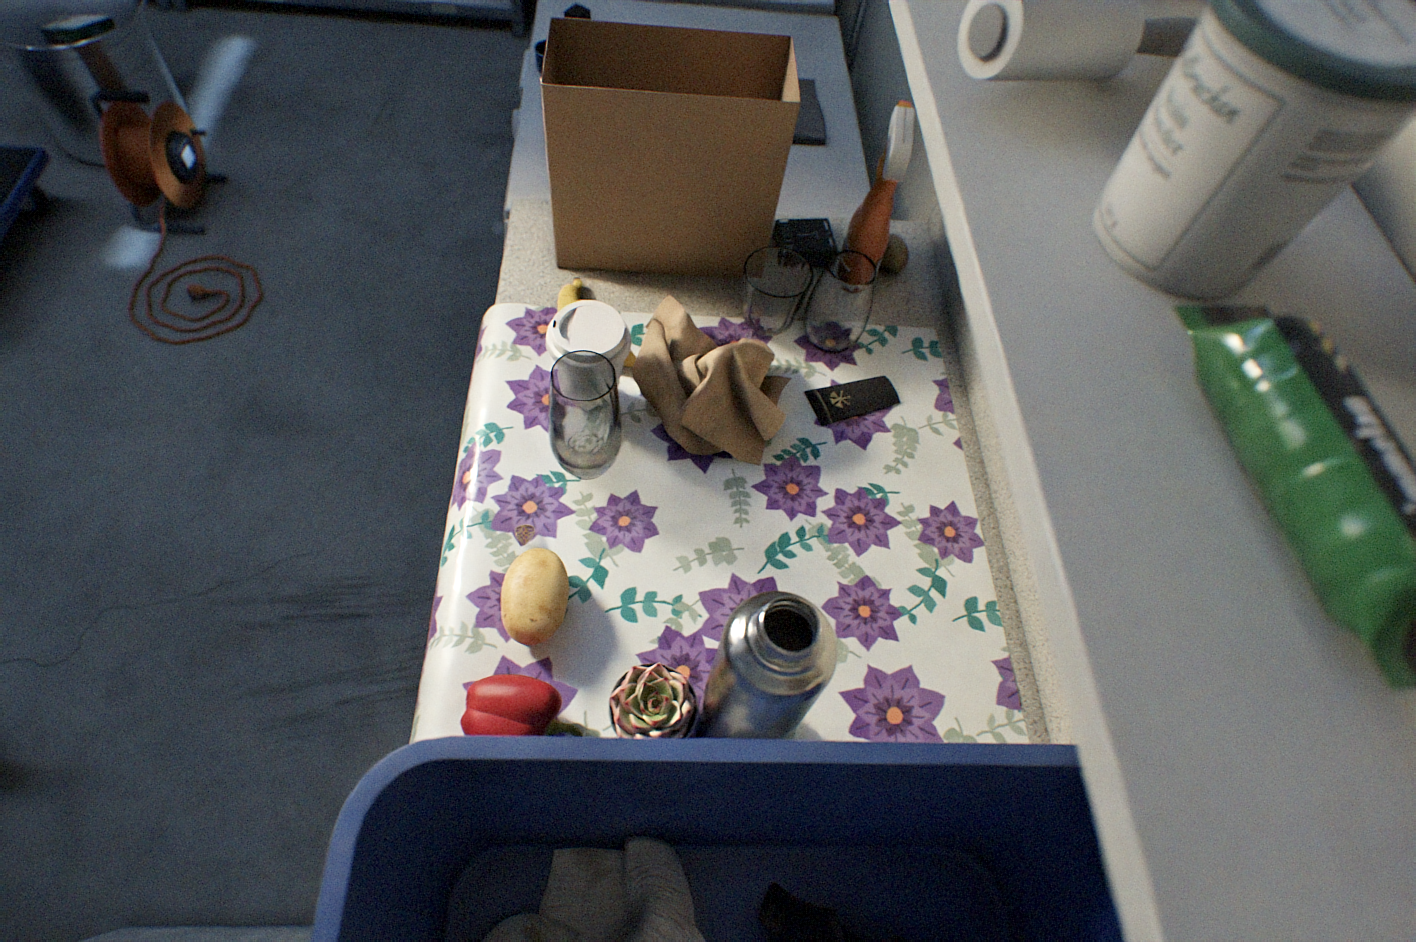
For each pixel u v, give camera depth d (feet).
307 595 5.739
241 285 7.151
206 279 7.190
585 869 2.281
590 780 1.812
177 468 6.183
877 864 2.355
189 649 5.473
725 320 3.441
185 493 6.078
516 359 3.220
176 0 9.137
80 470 6.107
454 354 6.976
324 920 1.509
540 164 4.123
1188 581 1.121
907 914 2.293
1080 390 1.289
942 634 2.766
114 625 5.517
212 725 5.230
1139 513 1.174
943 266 3.643
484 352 3.262
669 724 2.281
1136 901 0.926
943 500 3.050
